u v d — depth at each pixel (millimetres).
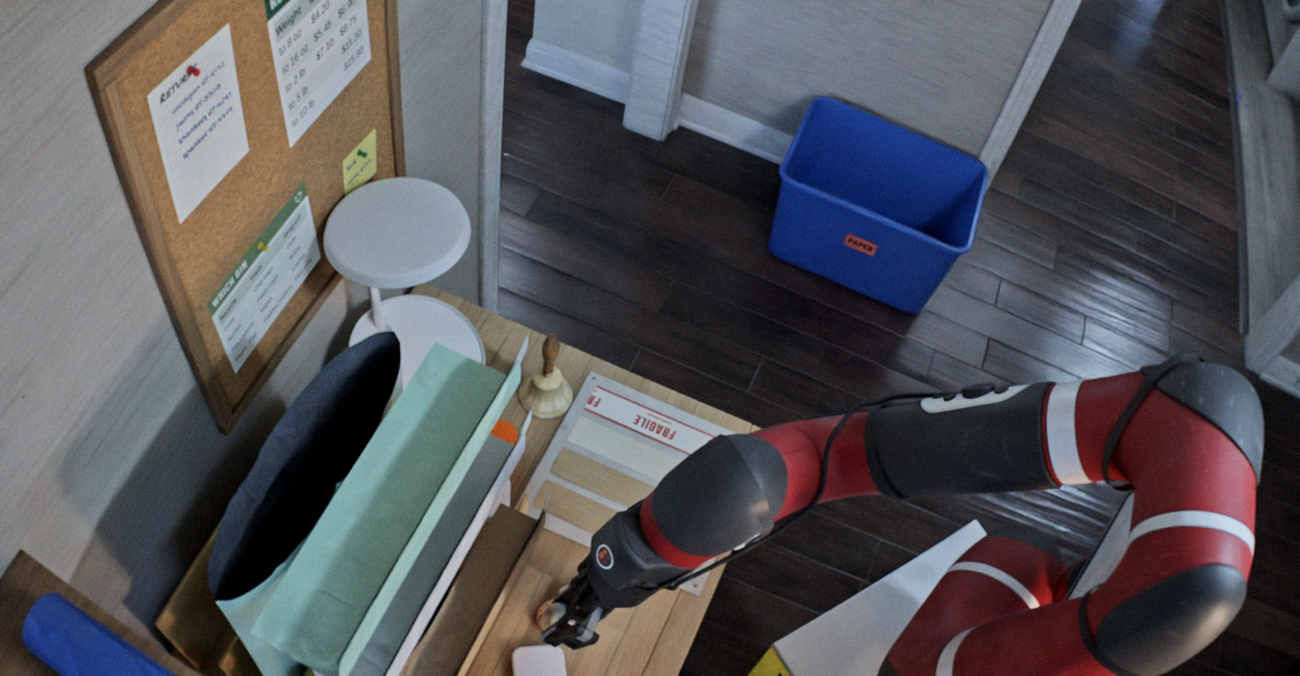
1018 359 2875
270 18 957
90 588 1010
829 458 956
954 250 2628
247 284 1131
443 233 1248
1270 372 2942
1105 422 758
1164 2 4298
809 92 2990
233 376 1178
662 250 2941
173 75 843
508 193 2997
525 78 3306
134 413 1002
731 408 2655
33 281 767
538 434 1520
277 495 1008
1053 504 2593
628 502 1465
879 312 2910
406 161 1461
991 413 837
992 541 1059
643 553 909
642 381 1600
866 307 2914
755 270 2942
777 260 2975
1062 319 2991
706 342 2770
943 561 1433
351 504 919
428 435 976
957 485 866
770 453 895
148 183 872
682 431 1548
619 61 3197
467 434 983
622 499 1467
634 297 2829
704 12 2927
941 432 866
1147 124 3669
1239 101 3912
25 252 744
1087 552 2514
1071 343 2939
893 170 2999
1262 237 3389
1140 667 665
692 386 2681
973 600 996
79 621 774
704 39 3001
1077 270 3126
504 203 2972
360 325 1436
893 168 2994
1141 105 3739
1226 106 3866
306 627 842
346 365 1037
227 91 939
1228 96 3918
